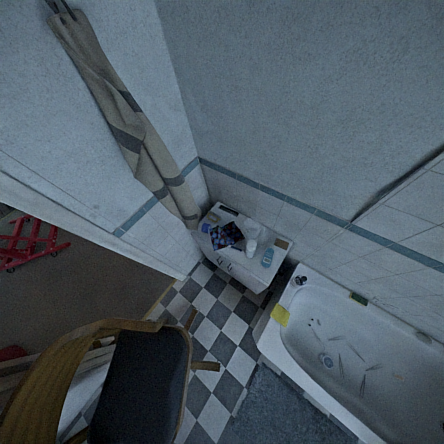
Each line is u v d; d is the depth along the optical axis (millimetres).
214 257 1376
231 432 1199
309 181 650
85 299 1794
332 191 621
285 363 956
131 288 1805
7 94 369
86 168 561
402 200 488
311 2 324
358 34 319
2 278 2027
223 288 1708
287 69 426
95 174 592
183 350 995
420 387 1122
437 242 520
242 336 1484
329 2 312
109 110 464
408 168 431
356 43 329
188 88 660
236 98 570
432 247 542
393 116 375
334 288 1127
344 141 472
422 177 418
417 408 1077
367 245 708
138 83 563
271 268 998
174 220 1108
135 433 830
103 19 430
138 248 953
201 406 1283
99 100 444
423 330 946
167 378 925
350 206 624
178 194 803
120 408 882
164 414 855
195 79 610
